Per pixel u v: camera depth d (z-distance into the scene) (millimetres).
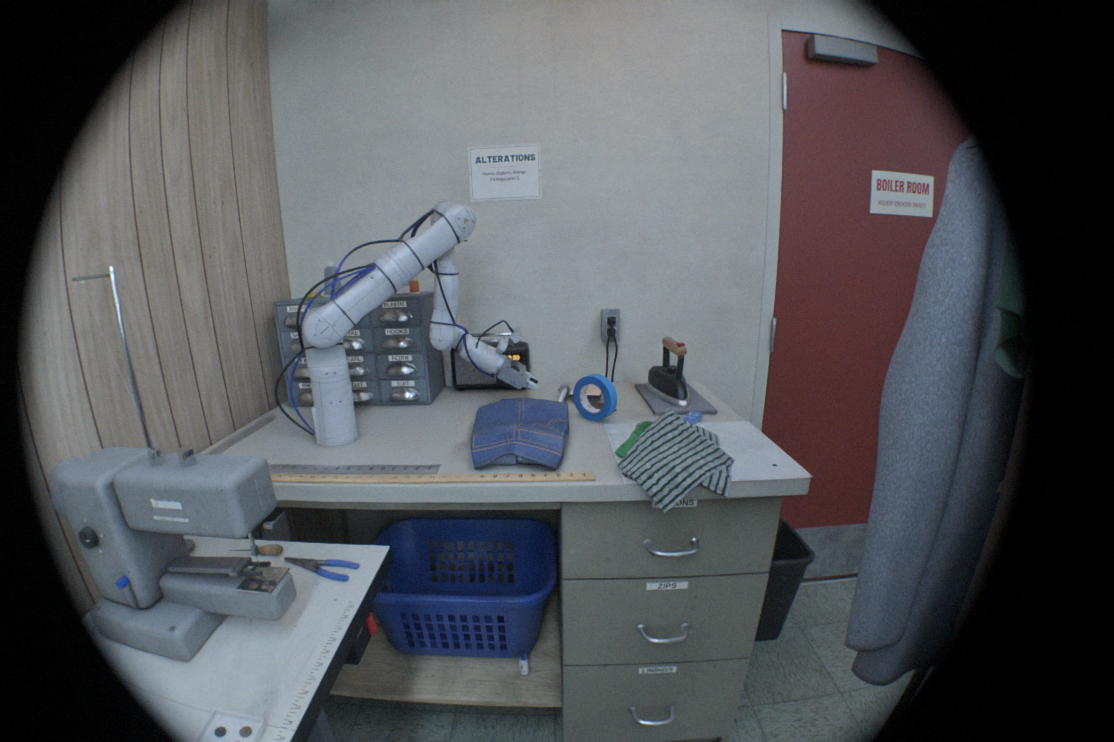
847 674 1256
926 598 460
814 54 1192
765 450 939
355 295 999
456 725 1216
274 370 1395
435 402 1357
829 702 1171
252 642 638
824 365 1480
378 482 868
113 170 774
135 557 592
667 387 1257
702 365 1497
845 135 1283
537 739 1168
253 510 591
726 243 1391
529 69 1284
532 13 1240
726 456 859
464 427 1145
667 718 1044
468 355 1223
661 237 1396
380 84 1311
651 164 1341
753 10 1199
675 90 1280
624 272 1430
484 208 1398
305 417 1262
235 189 1189
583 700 1034
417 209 1408
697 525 890
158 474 565
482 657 1243
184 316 1010
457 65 1289
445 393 1446
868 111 1256
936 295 396
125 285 833
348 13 1255
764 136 1299
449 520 1485
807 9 1182
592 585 939
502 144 1346
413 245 1041
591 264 1428
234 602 620
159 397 928
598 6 1225
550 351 1509
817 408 1521
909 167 1291
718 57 1246
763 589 927
